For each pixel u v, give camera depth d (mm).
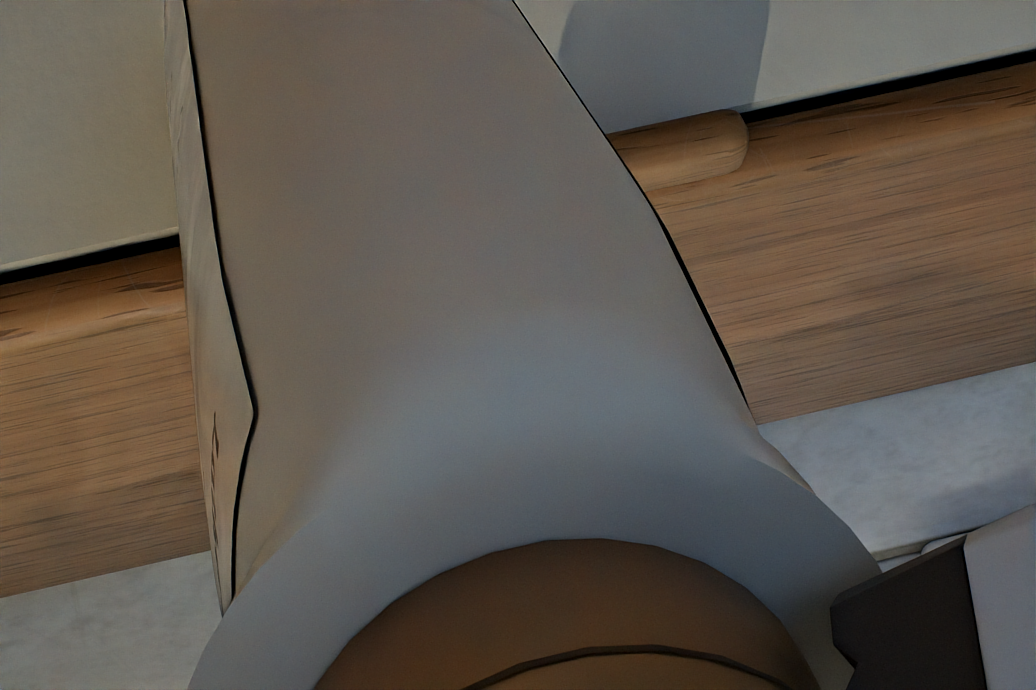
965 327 511
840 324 480
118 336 372
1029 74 380
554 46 380
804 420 597
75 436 423
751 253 413
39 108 375
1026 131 382
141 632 578
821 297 455
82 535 501
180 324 374
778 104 380
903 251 436
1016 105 379
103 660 576
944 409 599
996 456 596
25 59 377
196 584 581
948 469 595
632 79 379
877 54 382
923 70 382
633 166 362
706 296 434
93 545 513
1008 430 598
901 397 599
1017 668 145
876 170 383
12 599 579
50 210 371
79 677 575
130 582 581
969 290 479
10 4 379
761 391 524
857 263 437
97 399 403
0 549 495
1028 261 467
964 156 387
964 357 540
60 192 372
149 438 437
